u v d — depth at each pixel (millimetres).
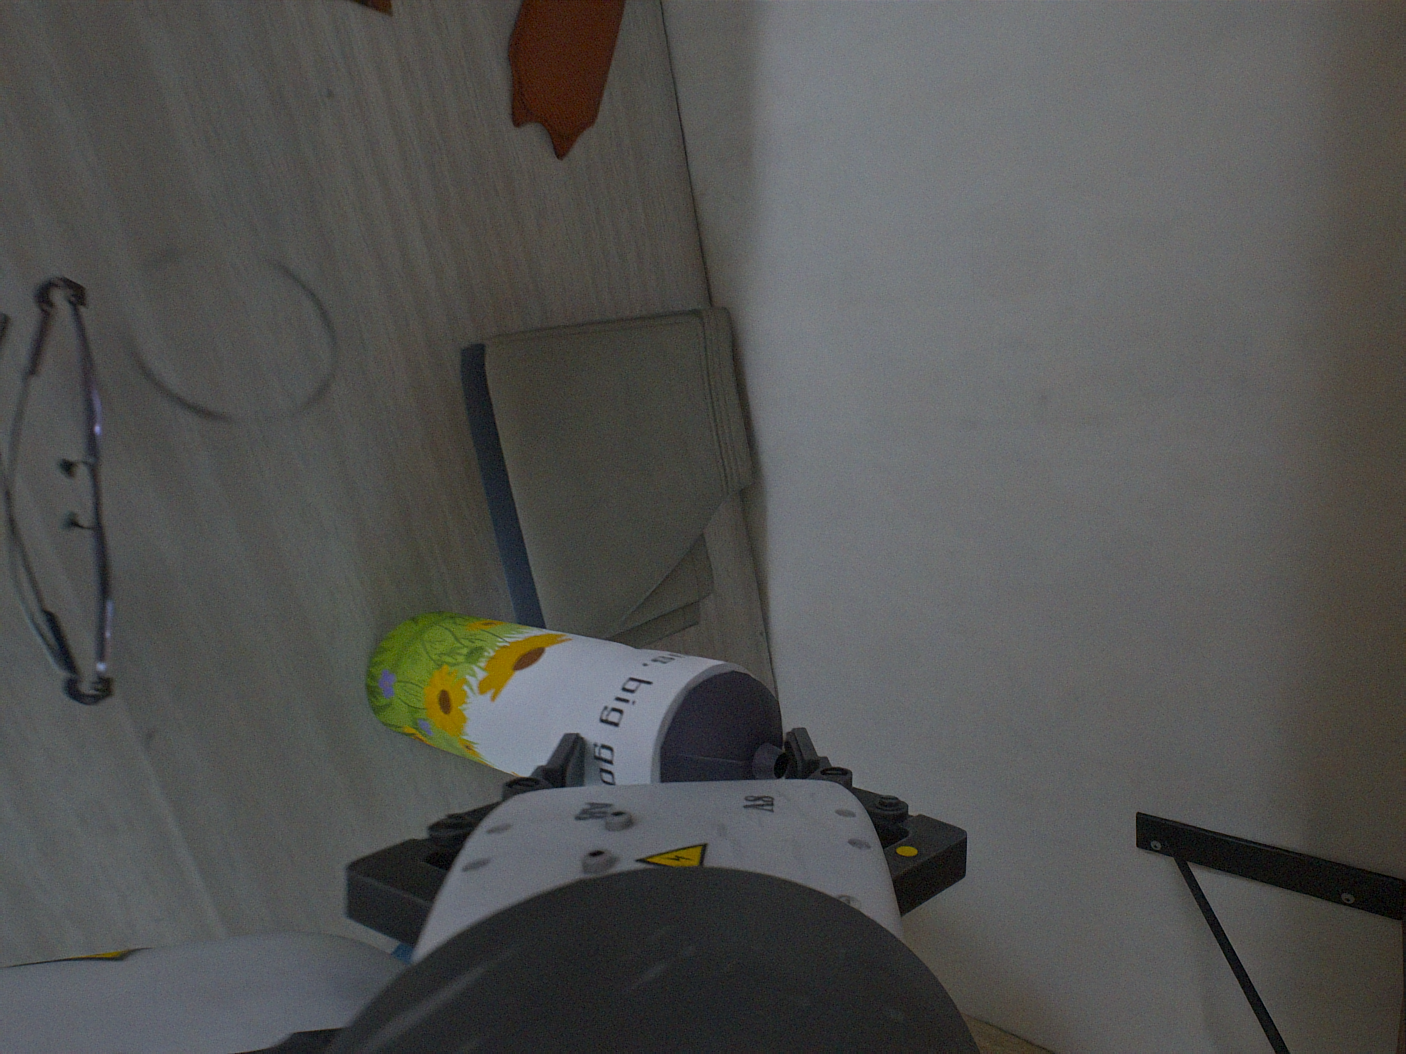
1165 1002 501
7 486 259
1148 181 361
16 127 255
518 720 292
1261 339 356
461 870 160
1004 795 521
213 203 299
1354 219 324
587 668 296
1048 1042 571
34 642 266
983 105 391
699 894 97
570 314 434
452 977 86
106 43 271
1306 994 445
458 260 380
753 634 584
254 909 326
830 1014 80
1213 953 470
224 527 309
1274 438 366
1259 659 401
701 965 82
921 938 612
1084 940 522
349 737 352
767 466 547
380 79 345
